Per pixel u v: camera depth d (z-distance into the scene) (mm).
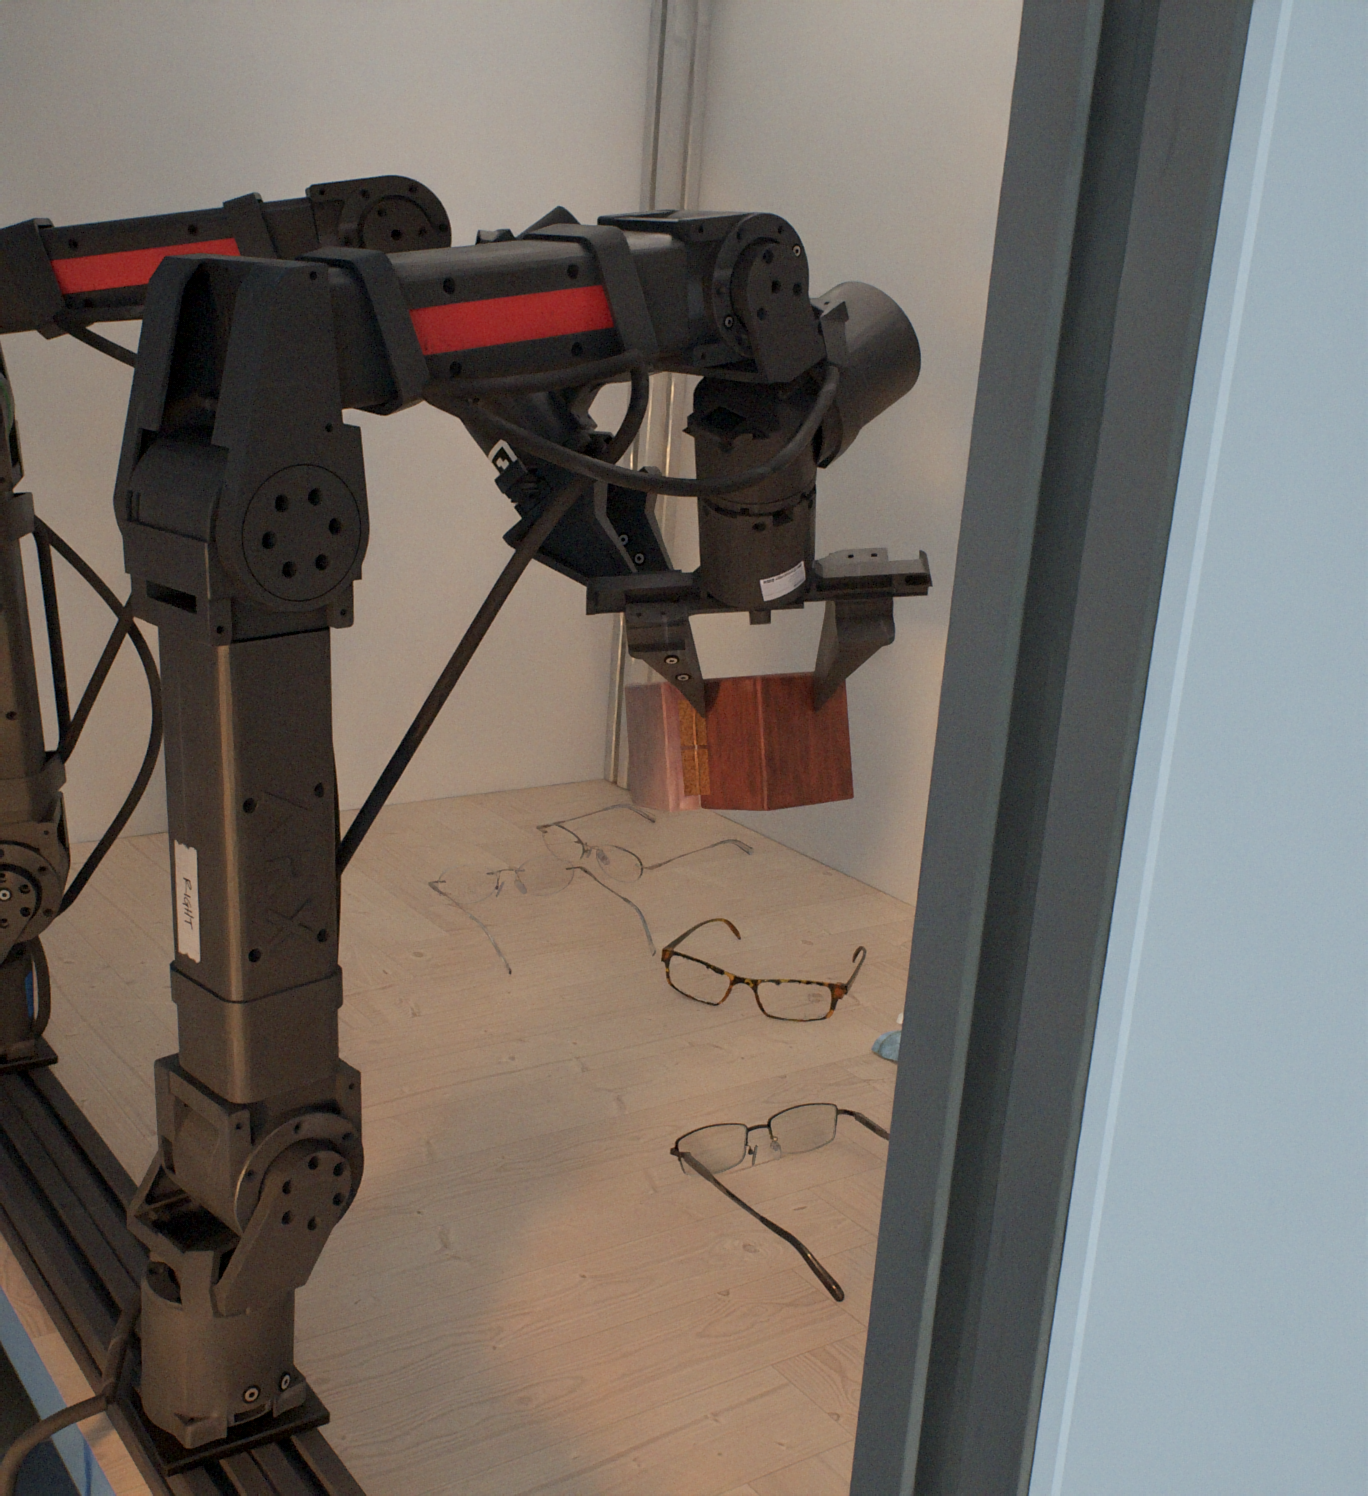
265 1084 682
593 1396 808
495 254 666
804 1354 851
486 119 1529
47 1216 880
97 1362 777
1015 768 270
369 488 1559
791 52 1498
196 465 617
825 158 1475
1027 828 276
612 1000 1246
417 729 724
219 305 635
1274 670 249
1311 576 248
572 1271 907
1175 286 232
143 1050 1122
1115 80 244
